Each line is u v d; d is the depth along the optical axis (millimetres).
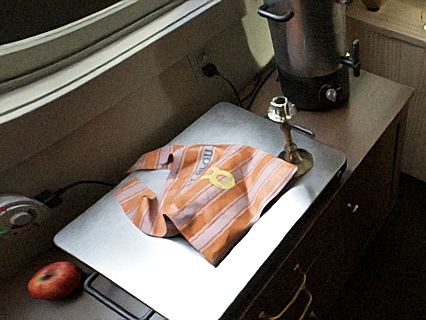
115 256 729
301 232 847
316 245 974
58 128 732
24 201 712
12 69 705
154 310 671
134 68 816
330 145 1013
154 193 820
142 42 825
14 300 743
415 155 1860
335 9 886
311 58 946
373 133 1046
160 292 689
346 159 903
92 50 785
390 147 1254
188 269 718
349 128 1055
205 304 678
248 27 1090
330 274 1199
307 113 1087
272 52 1228
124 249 739
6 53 694
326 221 967
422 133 1725
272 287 832
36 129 703
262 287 768
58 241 746
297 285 970
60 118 727
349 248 1278
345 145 1015
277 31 911
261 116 1073
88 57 779
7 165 694
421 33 1395
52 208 761
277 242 758
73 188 820
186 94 989
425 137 1734
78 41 765
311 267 1009
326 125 1059
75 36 758
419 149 1814
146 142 939
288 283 908
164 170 861
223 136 931
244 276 713
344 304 1568
